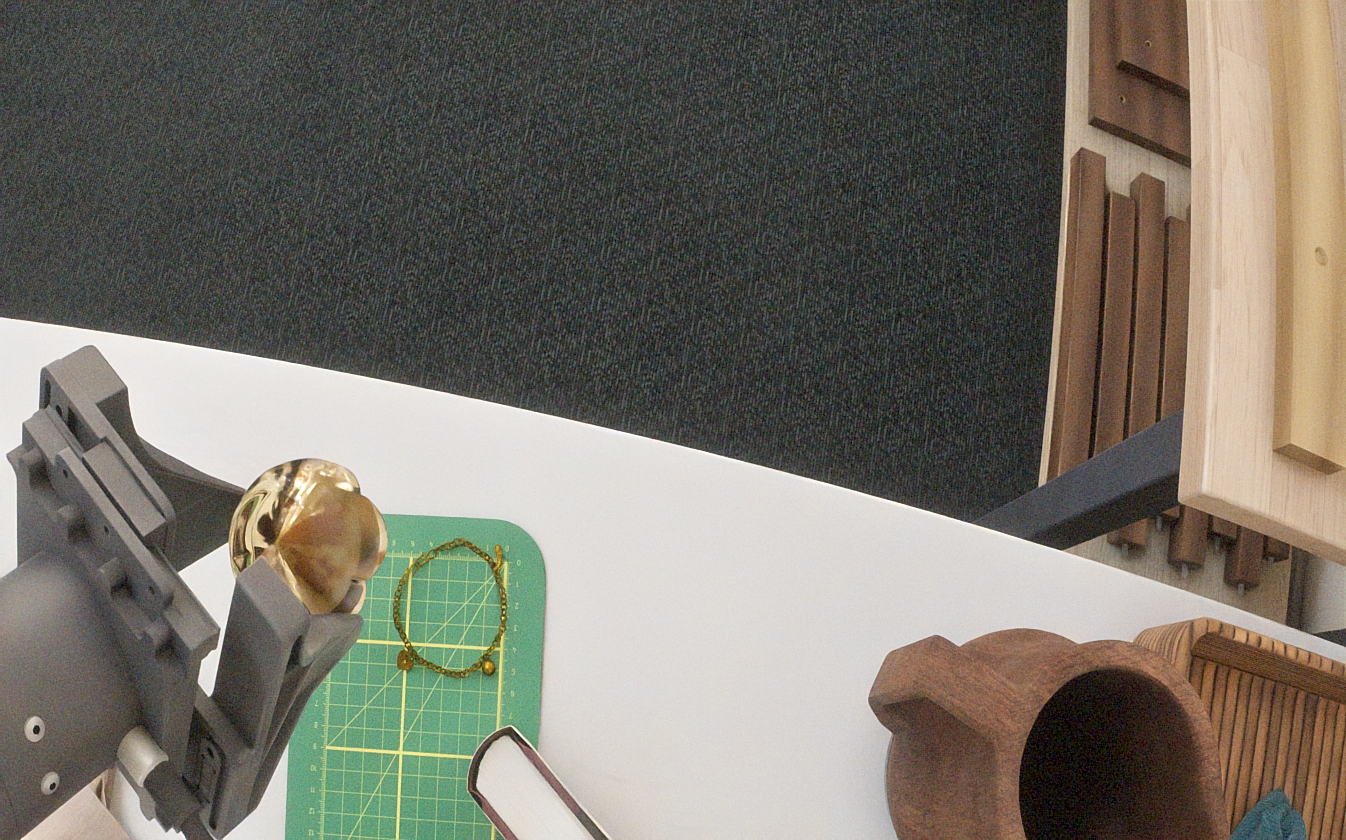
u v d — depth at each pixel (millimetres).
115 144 1430
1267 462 555
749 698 609
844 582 611
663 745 608
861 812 608
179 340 1421
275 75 1433
